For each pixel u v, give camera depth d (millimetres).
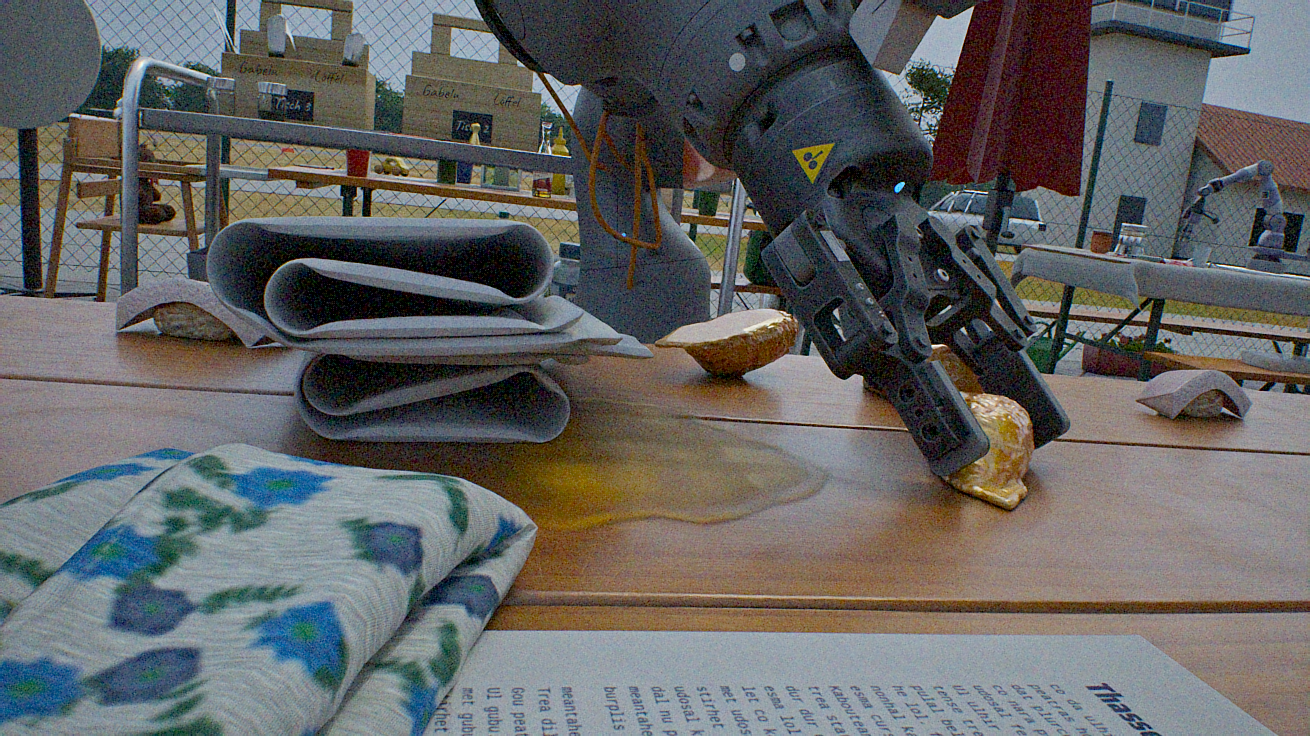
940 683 199
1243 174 3791
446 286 279
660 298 1121
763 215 399
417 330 277
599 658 192
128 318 433
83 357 381
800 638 211
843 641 212
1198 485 385
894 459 370
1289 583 282
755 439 376
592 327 296
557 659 190
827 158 366
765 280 4004
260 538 172
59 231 2740
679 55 395
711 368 484
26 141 3985
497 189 3140
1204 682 212
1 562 151
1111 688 205
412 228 279
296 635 139
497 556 209
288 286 304
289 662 132
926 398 330
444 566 180
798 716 180
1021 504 332
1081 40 3359
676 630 209
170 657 136
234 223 268
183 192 2807
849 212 363
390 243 301
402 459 302
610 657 193
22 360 365
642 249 1119
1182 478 394
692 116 404
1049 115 3287
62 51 3863
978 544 286
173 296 430
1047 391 384
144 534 167
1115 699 200
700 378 482
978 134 3424
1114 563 283
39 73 3863
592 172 1010
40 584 152
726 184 1517
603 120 1025
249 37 1645
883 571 256
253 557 166
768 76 381
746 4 377
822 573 250
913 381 333
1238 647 233
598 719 171
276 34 1564
